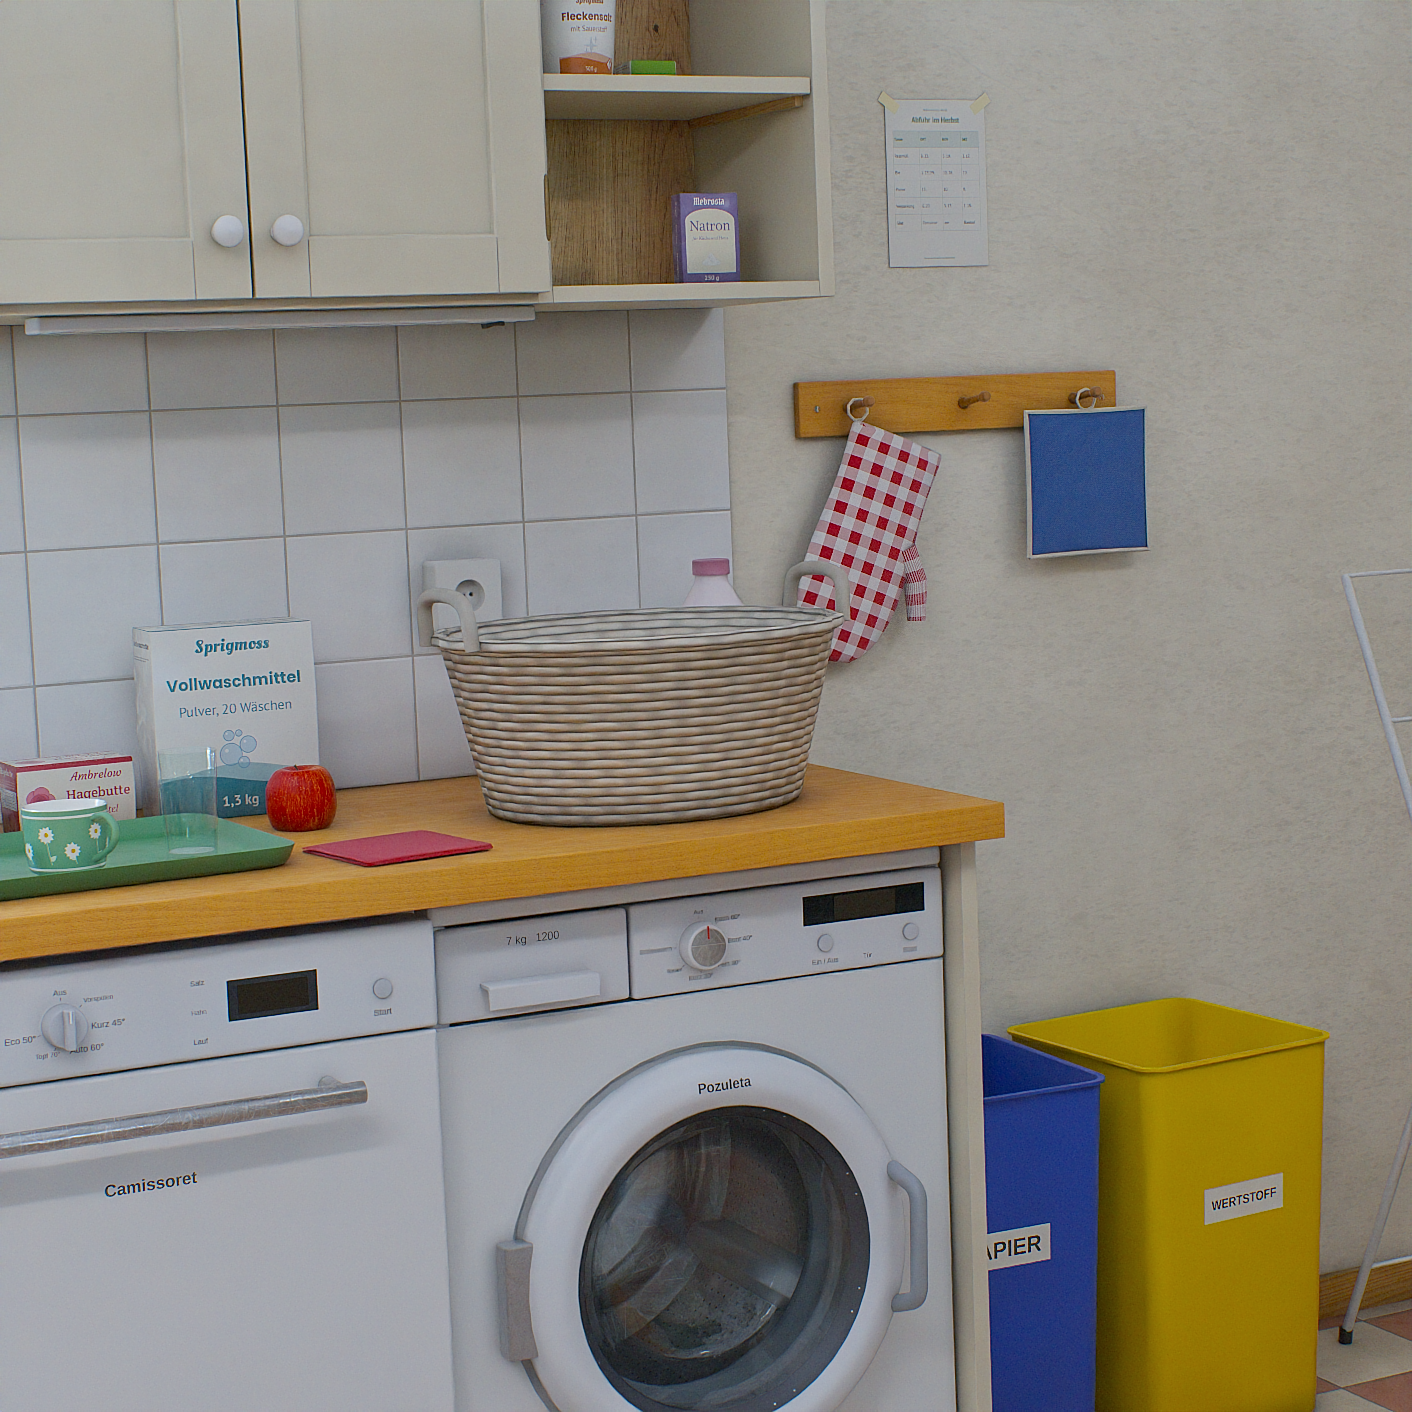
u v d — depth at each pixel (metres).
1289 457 3.989
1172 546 3.913
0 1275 2.666
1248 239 3.929
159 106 2.913
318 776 3.073
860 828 3.007
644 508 3.543
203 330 3.027
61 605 3.228
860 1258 3.097
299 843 2.992
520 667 2.985
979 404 3.738
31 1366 2.686
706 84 3.204
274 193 2.967
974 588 3.776
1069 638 3.849
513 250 3.091
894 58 3.660
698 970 3.013
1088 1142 3.510
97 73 2.882
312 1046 2.789
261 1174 2.773
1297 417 3.990
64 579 3.227
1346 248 4.005
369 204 3.021
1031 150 3.762
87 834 2.772
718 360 3.573
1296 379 3.984
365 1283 2.831
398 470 3.395
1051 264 3.790
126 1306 2.723
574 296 3.148
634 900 2.976
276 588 3.339
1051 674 3.841
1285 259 3.960
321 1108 2.734
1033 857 3.851
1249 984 4.030
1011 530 3.795
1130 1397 3.658
